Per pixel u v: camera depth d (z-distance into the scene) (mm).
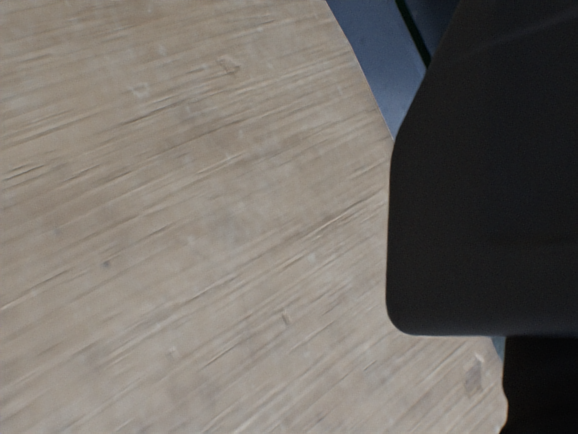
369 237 217
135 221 178
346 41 232
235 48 207
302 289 200
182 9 201
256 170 201
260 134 205
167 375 173
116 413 164
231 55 206
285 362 191
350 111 226
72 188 171
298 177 208
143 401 168
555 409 54
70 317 164
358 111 228
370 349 207
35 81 173
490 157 54
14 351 156
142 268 176
